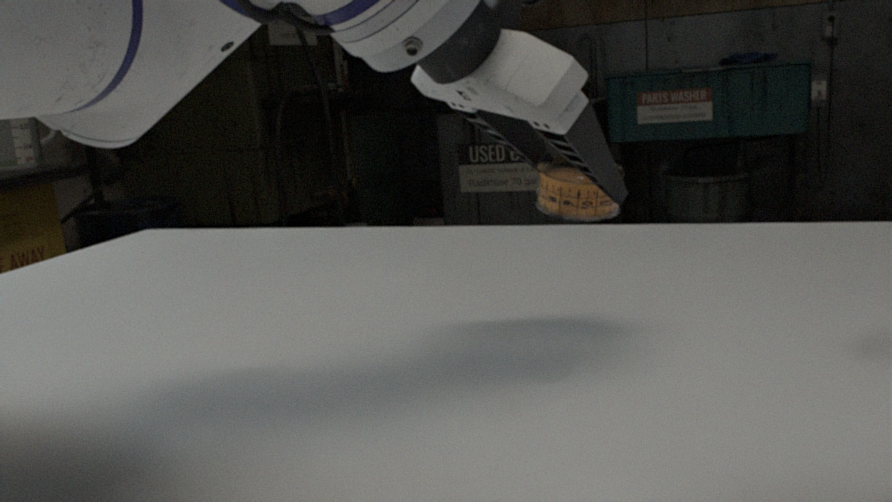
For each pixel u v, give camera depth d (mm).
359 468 433
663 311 652
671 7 3897
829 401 466
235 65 2875
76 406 554
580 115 476
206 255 1021
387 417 495
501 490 399
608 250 872
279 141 2805
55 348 688
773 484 384
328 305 750
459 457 436
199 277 905
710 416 460
